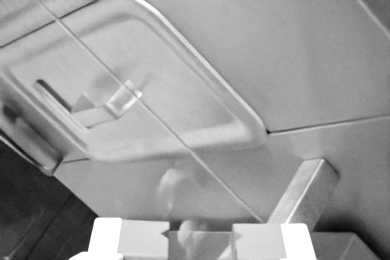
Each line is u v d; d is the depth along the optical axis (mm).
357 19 521
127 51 709
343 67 568
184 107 733
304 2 536
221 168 794
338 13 526
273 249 160
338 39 547
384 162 633
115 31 693
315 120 640
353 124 616
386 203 679
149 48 685
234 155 758
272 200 789
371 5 510
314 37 559
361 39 534
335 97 601
